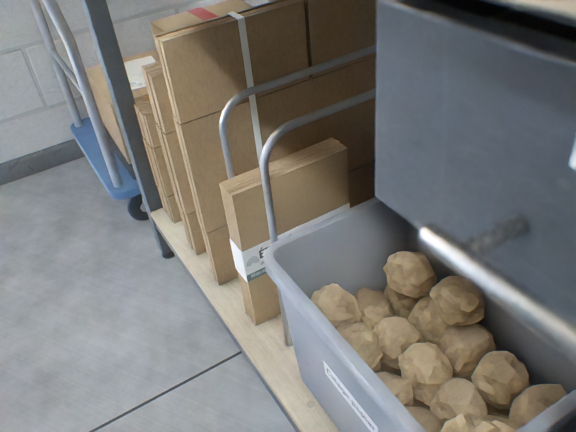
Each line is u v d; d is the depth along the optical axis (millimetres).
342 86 1020
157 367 1163
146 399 1102
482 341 780
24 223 1623
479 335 787
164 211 1330
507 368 740
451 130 272
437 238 246
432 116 280
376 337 731
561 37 363
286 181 877
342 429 813
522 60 220
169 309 1293
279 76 937
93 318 1293
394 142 318
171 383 1127
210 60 856
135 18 1778
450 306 772
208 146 932
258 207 873
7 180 1807
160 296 1330
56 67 1609
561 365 723
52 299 1357
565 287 247
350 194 1178
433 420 692
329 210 963
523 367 750
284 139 1010
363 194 1200
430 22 256
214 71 869
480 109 250
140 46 1830
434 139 286
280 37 901
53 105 1778
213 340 1206
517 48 220
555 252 244
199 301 1304
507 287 219
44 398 1127
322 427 844
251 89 826
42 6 1622
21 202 1714
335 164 915
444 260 243
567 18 216
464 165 274
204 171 952
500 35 227
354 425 746
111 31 1080
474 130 258
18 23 1611
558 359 724
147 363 1173
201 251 1190
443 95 268
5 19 1589
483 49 235
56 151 1845
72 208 1662
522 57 220
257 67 906
